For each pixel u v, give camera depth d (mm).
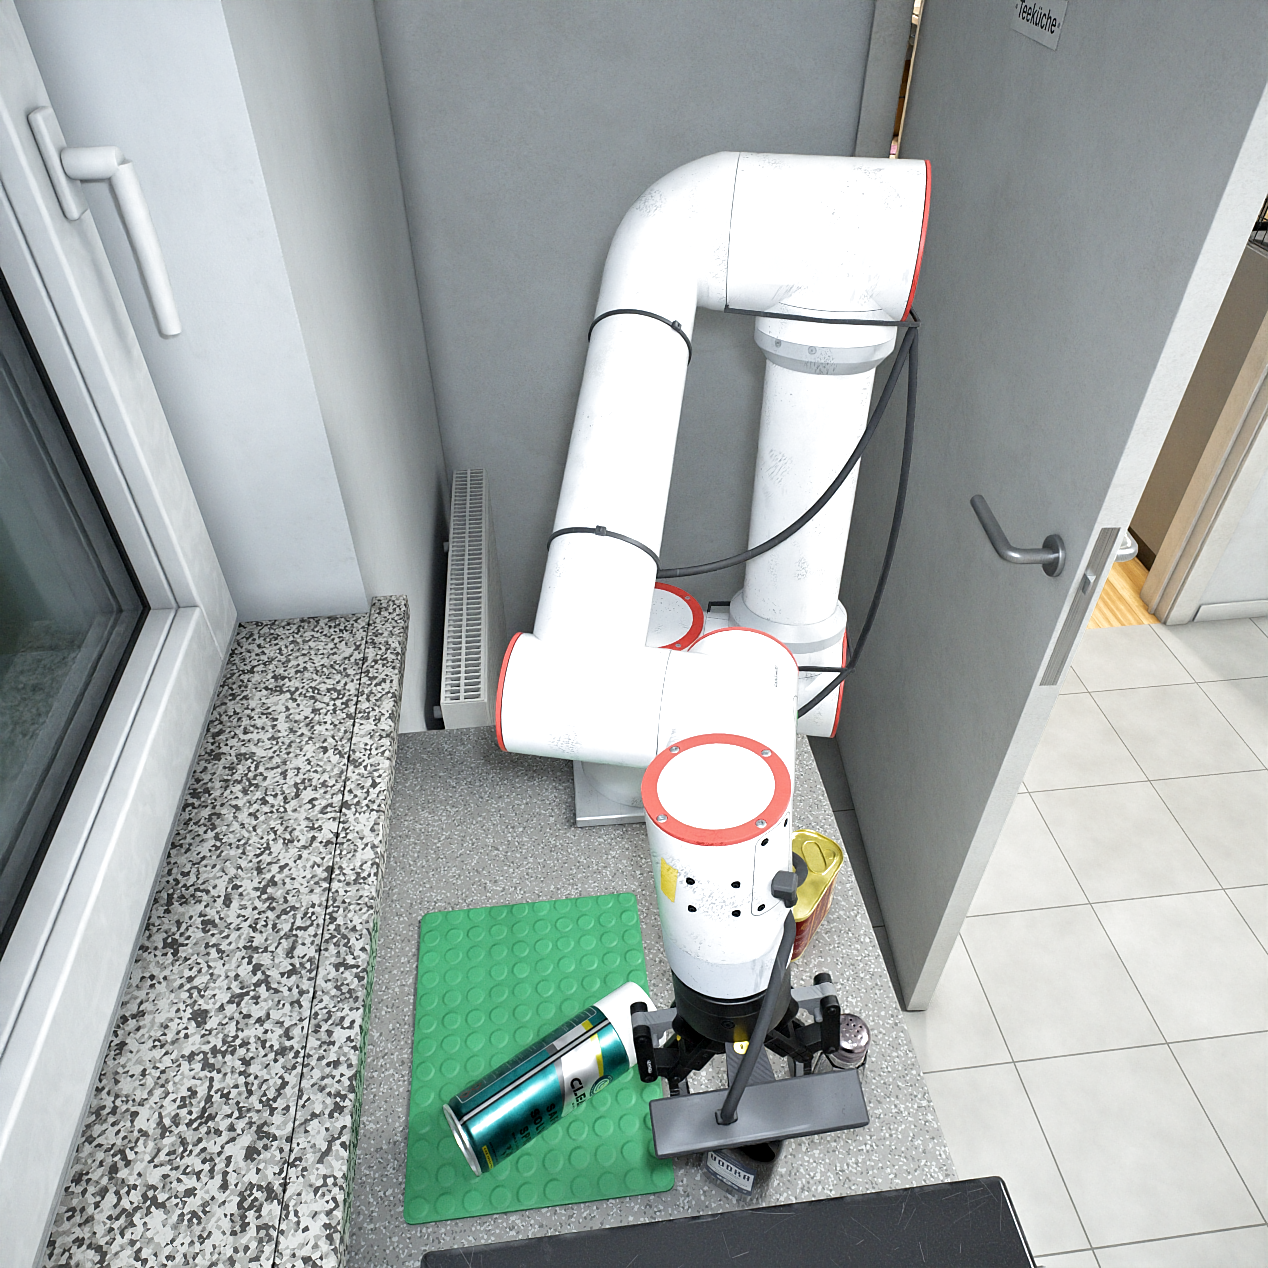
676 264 699
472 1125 733
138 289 815
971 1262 497
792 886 489
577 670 581
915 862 1724
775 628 882
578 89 1621
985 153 1341
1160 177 920
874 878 2004
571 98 1629
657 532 641
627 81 1622
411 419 1564
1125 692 2456
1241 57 799
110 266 800
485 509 1809
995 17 1298
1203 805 2176
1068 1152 1613
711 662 586
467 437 2030
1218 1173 1587
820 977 624
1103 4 1018
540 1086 758
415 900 961
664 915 532
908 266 683
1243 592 2624
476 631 1546
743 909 497
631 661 584
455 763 1099
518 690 580
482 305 1846
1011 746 1302
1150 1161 1602
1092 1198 1559
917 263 681
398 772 1089
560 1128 790
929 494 1607
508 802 1056
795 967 904
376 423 1219
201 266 809
